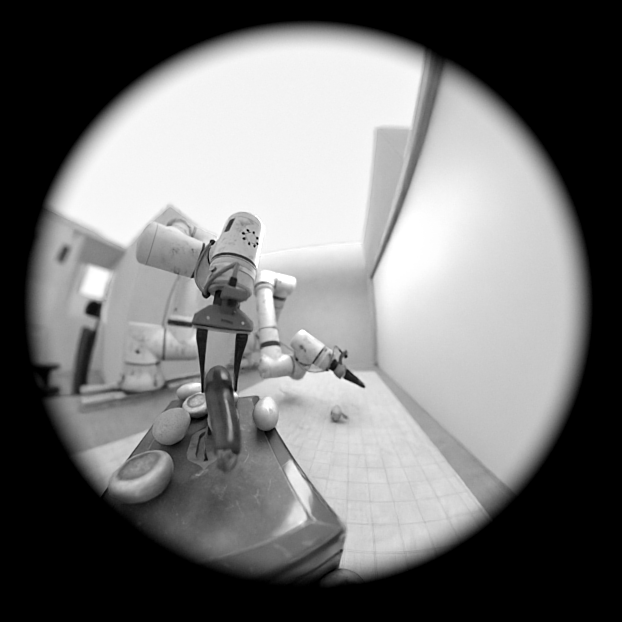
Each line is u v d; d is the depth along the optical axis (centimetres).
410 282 61.1
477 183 15.4
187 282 56.9
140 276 107.7
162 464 6.9
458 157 16.9
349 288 226.4
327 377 99.8
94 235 107.0
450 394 28.9
